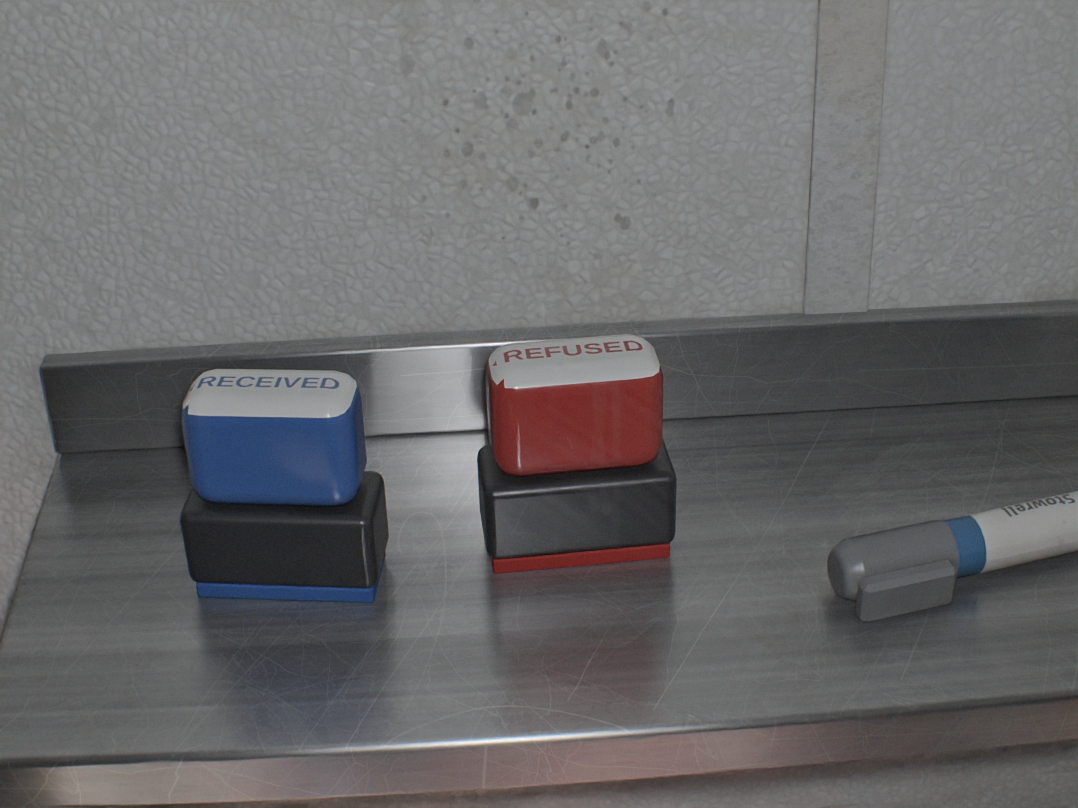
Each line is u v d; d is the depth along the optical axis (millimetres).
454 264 638
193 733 513
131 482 636
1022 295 663
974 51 609
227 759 506
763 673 534
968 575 575
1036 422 660
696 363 654
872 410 671
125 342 644
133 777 507
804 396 665
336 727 515
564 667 539
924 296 660
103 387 639
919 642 545
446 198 624
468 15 589
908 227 644
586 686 530
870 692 524
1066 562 580
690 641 549
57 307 634
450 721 517
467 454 649
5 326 636
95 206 614
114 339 643
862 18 597
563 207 629
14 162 602
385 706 524
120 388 640
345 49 592
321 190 618
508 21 591
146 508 621
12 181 606
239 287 636
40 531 608
